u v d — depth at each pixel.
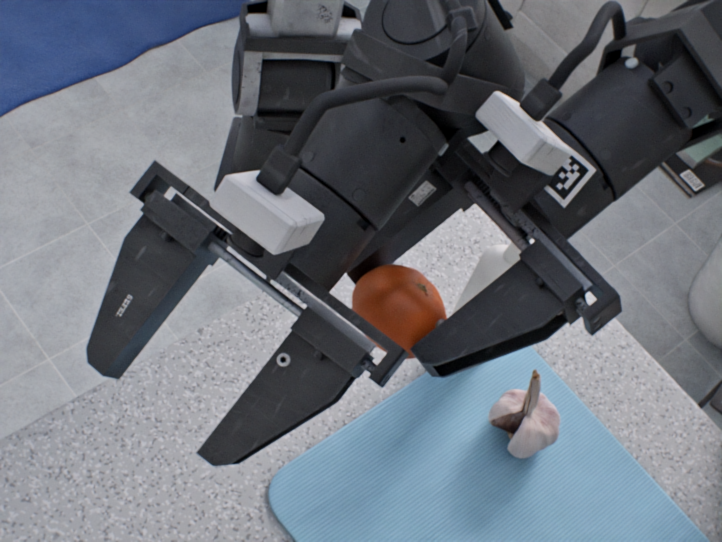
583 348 0.963
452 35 0.481
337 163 0.497
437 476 0.862
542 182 0.542
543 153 0.506
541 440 0.861
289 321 0.917
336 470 0.848
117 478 0.811
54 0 2.244
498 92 0.512
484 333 0.546
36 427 0.819
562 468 0.888
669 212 2.269
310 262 0.499
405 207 0.582
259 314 0.915
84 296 1.879
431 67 0.487
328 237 0.499
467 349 0.546
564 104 0.572
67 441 0.819
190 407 0.856
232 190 0.444
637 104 0.553
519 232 0.567
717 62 0.538
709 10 0.543
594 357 0.960
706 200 2.312
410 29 0.501
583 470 0.891
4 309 1.833
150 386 0.858
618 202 2.254
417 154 0.508
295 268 0.508
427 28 0.497
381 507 0.838
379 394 0.896
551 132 0.529
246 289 1.954
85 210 1.977
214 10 2.314
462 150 0.594
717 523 0.892
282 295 0.513
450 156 0.549
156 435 0.837
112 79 2.162
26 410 1.741
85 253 1.927
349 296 0.943
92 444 0.821
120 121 2.107
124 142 2.081
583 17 2.161
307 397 0.499
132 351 0.525
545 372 0.937
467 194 0.594
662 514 0.883
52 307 1.854
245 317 0.911
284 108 0.887
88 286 1.892
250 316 0.912
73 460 0.811
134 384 0.856
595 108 0.557
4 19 2.185
